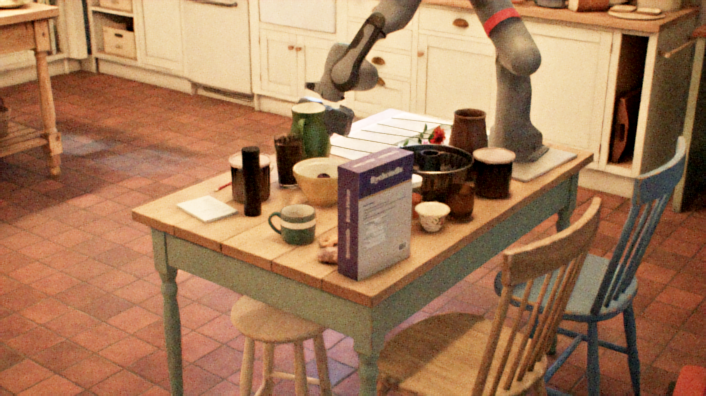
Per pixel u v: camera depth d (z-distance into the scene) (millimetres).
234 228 2350
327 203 2485
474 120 2611
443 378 2228
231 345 3228
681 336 3315
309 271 2122
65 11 6671
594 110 4508
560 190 2871
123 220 4263
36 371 3061
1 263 3826
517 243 4062
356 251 2051
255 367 3096
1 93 6319
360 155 2884
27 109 5959
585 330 3350
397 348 2357
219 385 2993
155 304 3505
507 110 2775
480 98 4895
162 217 2413
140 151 5192
